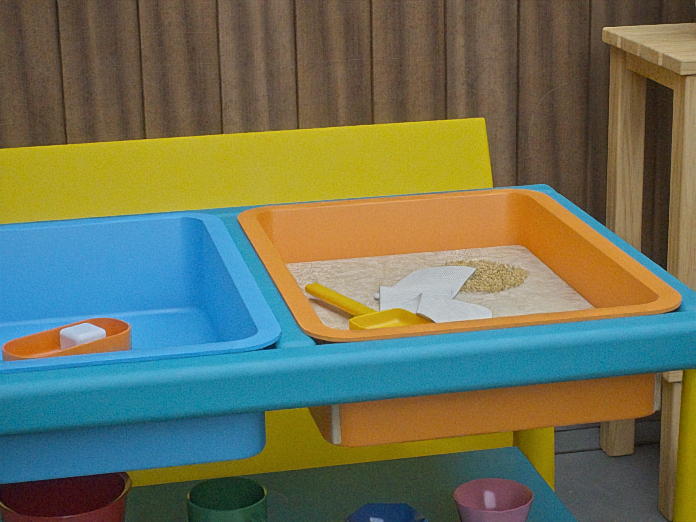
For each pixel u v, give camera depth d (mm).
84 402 1451
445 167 2288
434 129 2293
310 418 2200
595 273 1802
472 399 1589
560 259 1914
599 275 1791
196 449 1543
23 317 1937
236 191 2228
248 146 2241
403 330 1543
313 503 1952
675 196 2080
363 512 1811
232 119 2255
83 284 1942
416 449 2220
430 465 2051
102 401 1454
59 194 2183
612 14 2331
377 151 2273
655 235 2439
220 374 1472
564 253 1899
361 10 2258
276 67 2254
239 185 2230
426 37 2287
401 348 1510
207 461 1550
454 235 2025
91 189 2192
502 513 1795
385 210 1997
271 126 2275
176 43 2212
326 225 1986
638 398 1628
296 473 2036
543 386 1602
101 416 1458
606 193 2406
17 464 1509
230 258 1778
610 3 2326
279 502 1957
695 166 2053
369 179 2265
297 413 2198
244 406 1485
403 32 2275
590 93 2355
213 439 1544
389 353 1505
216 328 1877
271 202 2235
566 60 2339
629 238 2305
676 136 2062
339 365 1494
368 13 2262
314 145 2258
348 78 2279
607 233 1858
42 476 1518
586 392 1614
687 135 2039
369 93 2294
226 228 1909
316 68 2261
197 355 1498
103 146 2204
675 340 1559
